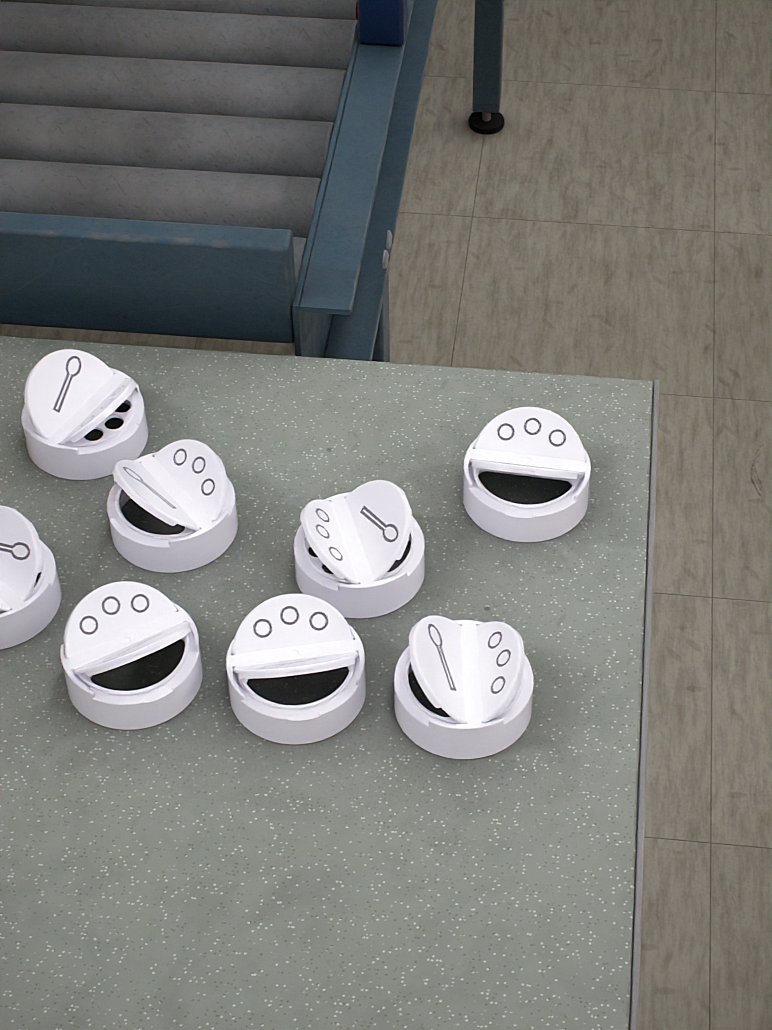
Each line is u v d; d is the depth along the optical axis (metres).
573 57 2.709
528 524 0.990
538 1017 0.815
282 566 0.991
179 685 0.915
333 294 1.103
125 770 0.905
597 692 0.932
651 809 1.845
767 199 2.484
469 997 0.822
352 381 1.085
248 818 0.886
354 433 1.057
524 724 0.913
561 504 0.991
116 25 1.341
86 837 0.880
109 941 0.843
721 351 2.287
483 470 1.007
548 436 1.009
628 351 2.289
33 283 1.110
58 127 1.260
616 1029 0.811
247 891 0.859
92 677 0.943
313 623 0.925
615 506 1.016
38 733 0.921
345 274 1.115
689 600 2.023
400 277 2.389
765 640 1.985
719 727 1.910
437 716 0.897
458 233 2.446
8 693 0.937
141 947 0.841
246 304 1.103
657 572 2.051
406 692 0.909
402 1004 0.820
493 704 0.893
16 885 0.863
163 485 0.999
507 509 0.989
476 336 2.312
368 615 0.965
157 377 1.090
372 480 1.032
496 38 2.485
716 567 2.054
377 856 0.871
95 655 0.923
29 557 0.948
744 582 2.039
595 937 0.841
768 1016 1.695
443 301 2.356
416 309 2.347
